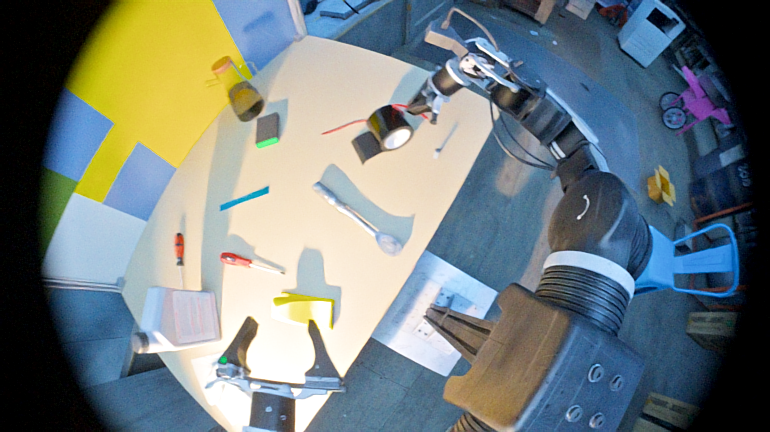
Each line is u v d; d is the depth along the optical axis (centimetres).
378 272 55.2
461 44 31.9
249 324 27.5
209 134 65.6
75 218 29.7
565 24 224.2
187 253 54.8
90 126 26.8
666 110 167.8
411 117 66.3
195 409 66.7
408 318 82.5
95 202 34.9
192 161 62.9
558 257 18.8
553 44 201.8
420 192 60.3
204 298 47.0
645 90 199.3
